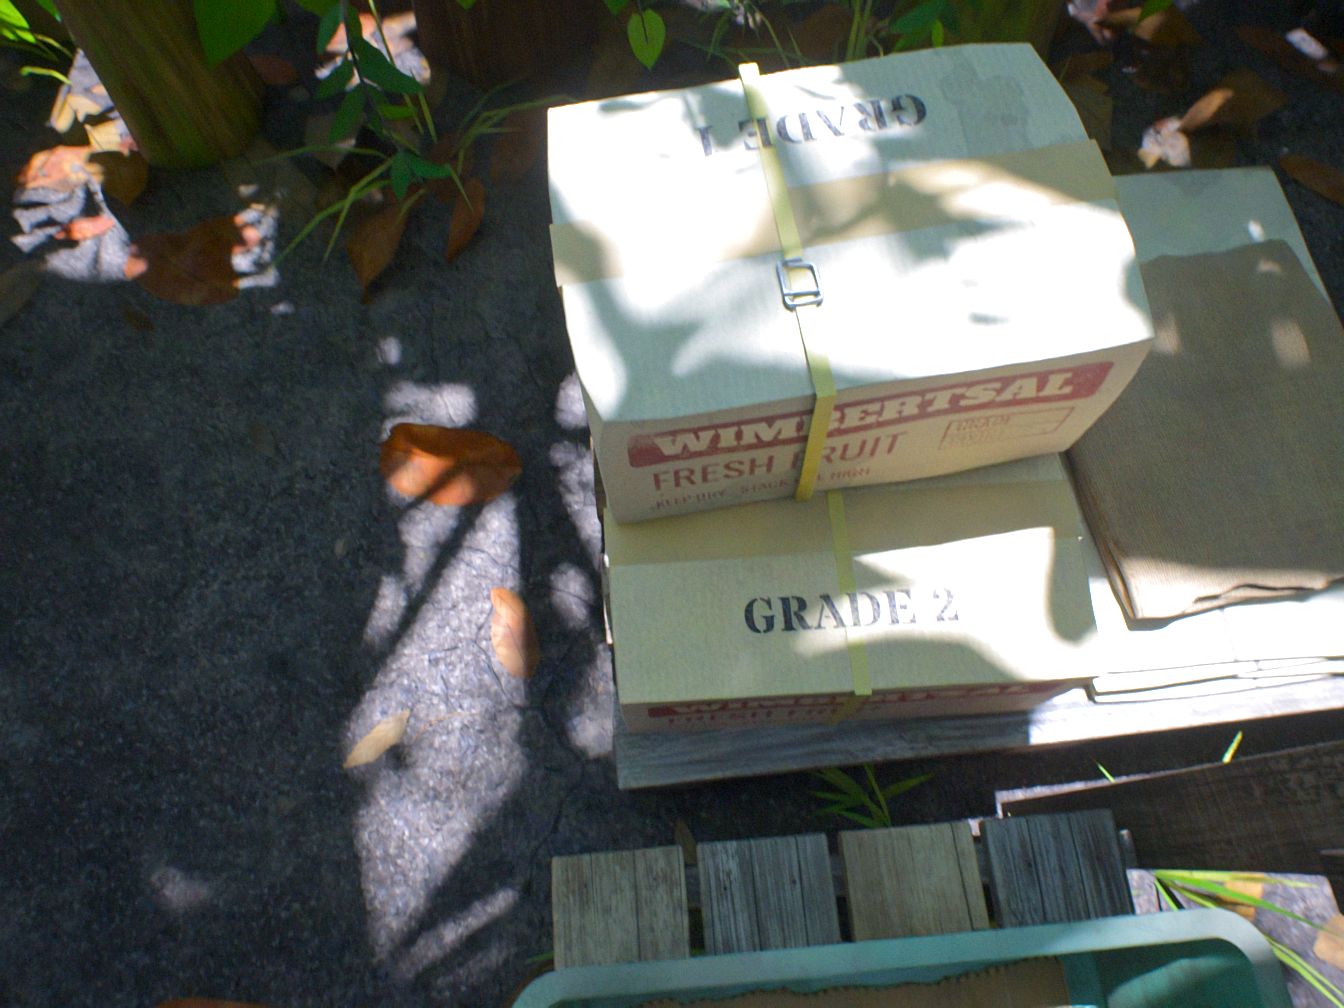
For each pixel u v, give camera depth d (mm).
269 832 871
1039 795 779
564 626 943
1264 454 822
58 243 1135
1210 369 856
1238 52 1233
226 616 952
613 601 664
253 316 1090
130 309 1094
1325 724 897
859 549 677
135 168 1127
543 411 1039
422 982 822
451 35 1171
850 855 598
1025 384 568
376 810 878
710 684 642
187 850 866
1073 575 668
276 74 1234
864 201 578
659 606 663
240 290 1105
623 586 669
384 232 1083
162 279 1109
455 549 977
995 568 671
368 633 943
